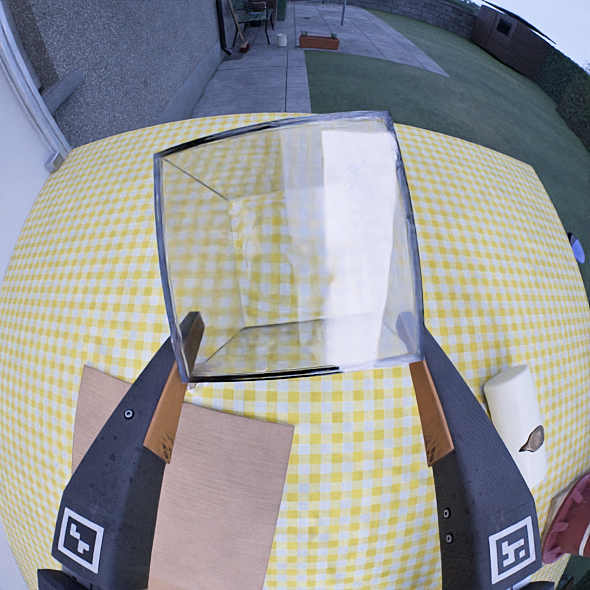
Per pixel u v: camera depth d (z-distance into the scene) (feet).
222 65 7.312
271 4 8.555
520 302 1.115
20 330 0.985
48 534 0.544
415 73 7.711
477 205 1.338
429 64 8.576
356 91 6.495
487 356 1.014
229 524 0.746
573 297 1.140
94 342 0.998
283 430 0.901
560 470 0.736
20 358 0.927
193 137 1.478
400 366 1.004
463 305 1.102
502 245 1.241
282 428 0.903
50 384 0.902
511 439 0.722
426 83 7.366
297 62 7.338
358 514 0.783
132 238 1.194
